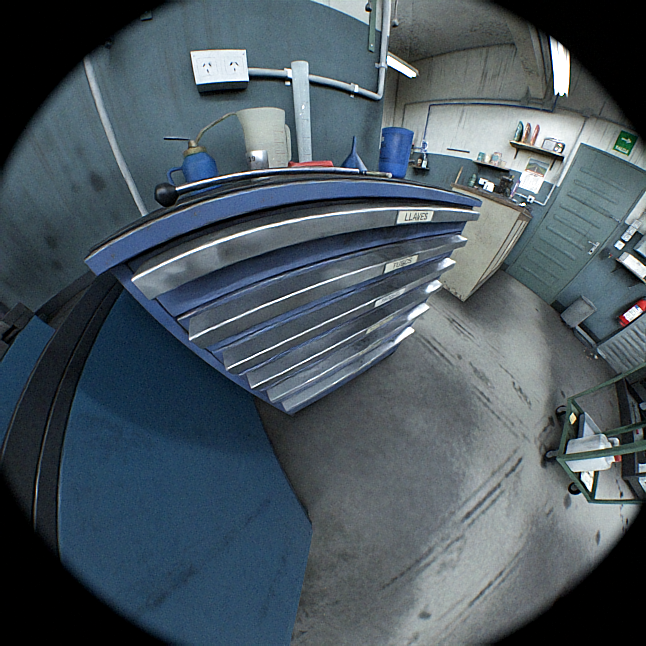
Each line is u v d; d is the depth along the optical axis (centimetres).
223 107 19.8
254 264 16.2
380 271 23.8
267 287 18.8
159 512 8.4
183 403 25.7
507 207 68.6
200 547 8.8
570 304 111.5
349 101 29.7
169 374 25.5
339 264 22.0
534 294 152.8
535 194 103.2
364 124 37.4
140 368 18.5
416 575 24.7
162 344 26.9
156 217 7.5
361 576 27.4
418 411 75.6
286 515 31.8
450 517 39.7
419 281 34.7
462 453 58.4
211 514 14.6
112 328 15.0
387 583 24.1
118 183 17.8
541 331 108.1
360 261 22.7
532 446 50.5
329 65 19.3
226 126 23.8
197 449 22.1
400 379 88.3
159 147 18.8
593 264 72.6
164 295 12.2
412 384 85.9
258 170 12.9
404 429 70.2
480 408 72.1
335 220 14.1
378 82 25.6
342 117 33.5
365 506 48.3
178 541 7.4
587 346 87.4
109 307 15.1
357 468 59.7
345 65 20.0
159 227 7.8
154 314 12.7
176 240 10.2
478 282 116.4
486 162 127.5
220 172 31.8
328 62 18.5
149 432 14.6
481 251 100.1
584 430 33.8
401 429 70.4
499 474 46.9
